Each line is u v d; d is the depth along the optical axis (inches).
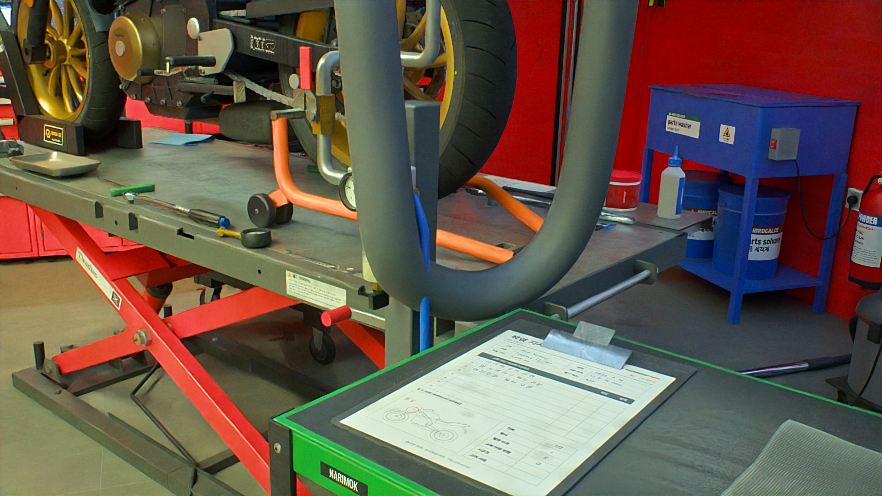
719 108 133.41
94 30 94.12
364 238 37.21
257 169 93.59
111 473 87.25
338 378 110.95
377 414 30.61
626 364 35.59
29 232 152.36
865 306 100.79
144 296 102.13
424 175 41.11
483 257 60.41
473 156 63.47
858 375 101.86
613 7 39.31
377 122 35.03
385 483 26.98
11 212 150.38
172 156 99.89
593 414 31.08
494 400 31.97
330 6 65.34
